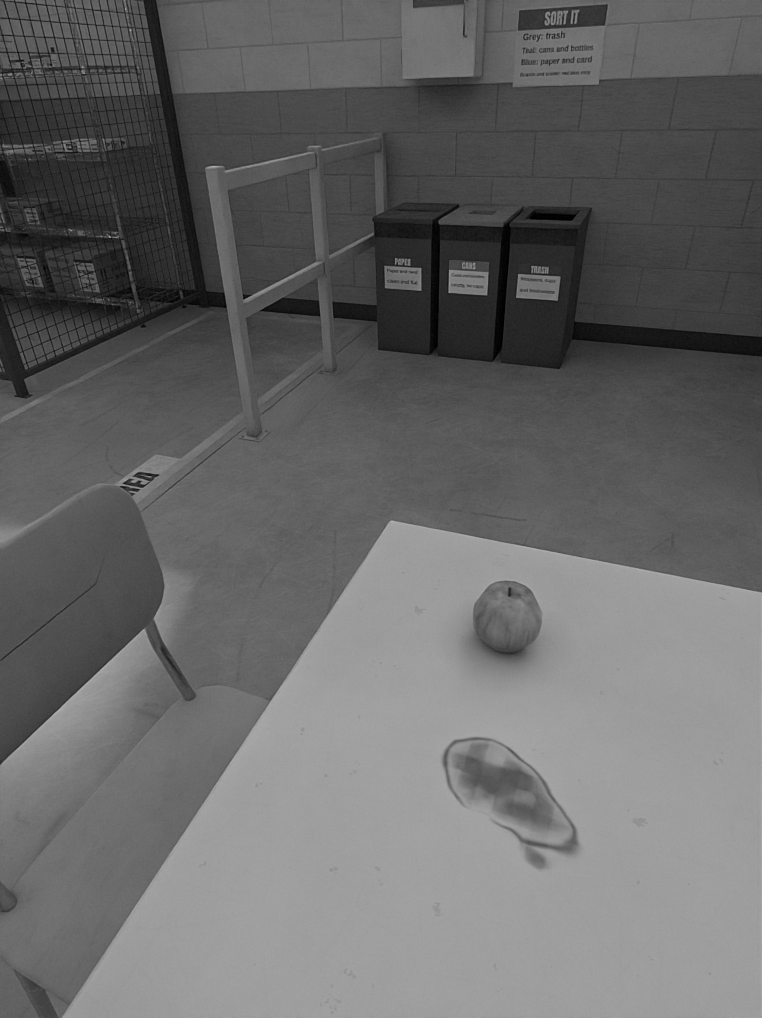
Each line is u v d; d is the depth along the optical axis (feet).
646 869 1.632
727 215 10.193
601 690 2.109
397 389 10.358
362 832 1.735
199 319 13.792
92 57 12.599
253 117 12.075
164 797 2.891
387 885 1.619
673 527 7.003
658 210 10.496
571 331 11.638
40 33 12.729
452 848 1.692
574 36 9.713
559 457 8.359
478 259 10.404
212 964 1.485
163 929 1.550
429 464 8.312
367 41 10.750
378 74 10.946
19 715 2.484
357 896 1.599
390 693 2.126
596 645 2.275
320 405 9.936
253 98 11.896
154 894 1.618
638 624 2.355
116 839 2.735
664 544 6.757
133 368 11.502
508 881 1.618
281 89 11.637
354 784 1.855
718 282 10.718
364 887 1.617
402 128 11.246
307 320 13.504
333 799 1.818
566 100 10.176
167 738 3.153
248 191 12.864
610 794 1.805
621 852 1.670
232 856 1.692
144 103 12.417
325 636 2.354
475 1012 1.394
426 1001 1.413
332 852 1.693
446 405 9.794
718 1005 1.391
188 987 1.449
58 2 12.282
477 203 11.436
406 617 2.424
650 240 10.760
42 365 10.781
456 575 2.619
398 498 7.659
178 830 2.760
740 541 6.760
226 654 5.642
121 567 2.848
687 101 9.639
